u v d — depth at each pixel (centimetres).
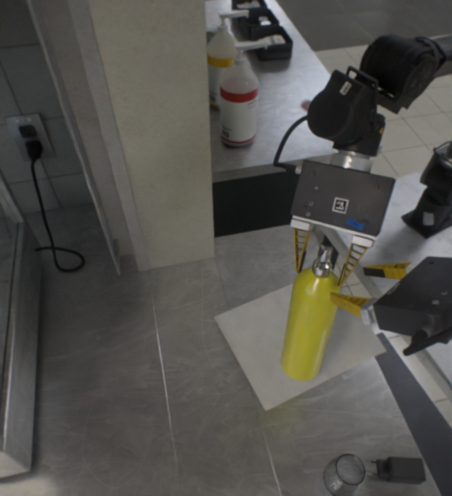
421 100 308.2
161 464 71.4
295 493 68.4
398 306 45.6
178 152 74.7
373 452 72.1
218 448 72.8
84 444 73.5
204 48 61.9
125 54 60.1
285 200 141.0
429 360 79.7
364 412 76.3
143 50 60.2
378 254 93.9
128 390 79.4
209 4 198.9
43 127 92.0
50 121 91.9
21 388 71.2
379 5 410.0
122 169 74.4
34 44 79.8
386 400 77.5
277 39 166.9
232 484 69.4
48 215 108.0
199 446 73.1
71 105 69.3
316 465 70.9
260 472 70.4
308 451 72.3
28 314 81.1
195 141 73.7
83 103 69.5
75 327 87.8
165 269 96.8
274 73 159.6
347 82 48.9
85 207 109.6
